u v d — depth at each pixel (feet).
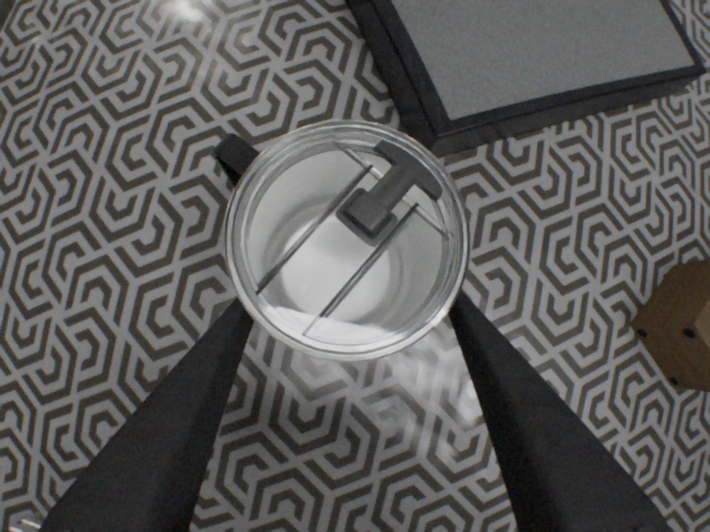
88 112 0.819
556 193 0.869
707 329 0.654
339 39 0.875
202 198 0.816
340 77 0.864
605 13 0.787
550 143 0.882
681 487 0.817
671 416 0.834
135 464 0.252
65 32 0.837
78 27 0.841
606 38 0.777
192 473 0.288
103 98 0.825
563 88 0.750
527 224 0.856
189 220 0.810
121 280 0.787
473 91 0.734
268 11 0.872
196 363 0.363
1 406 0.737
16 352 0.753
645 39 0.788
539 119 0.800
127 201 0.805
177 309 0.789
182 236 0.805
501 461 0.313
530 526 0.246
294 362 0.794
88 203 0.799
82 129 0.814
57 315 0.770
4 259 0.772
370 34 0.823
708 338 0.653
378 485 0.778
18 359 0.752
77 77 0.827
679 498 0.814
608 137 0.897
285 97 0.851
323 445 0.780
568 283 0.848
